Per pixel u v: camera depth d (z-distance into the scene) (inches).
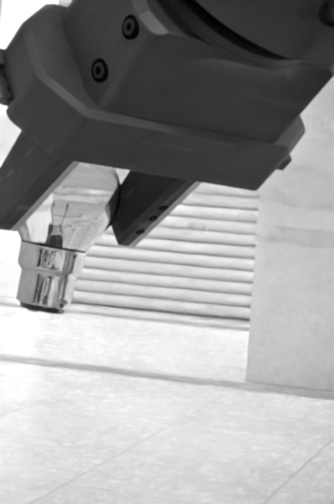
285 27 18.08
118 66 19.10
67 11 20.24
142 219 22.75
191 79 19.47
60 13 20.39
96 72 19.35
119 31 19.01
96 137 19.76
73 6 20.06
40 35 19.82
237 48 18.89
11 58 19.98
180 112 19.97
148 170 20.69
